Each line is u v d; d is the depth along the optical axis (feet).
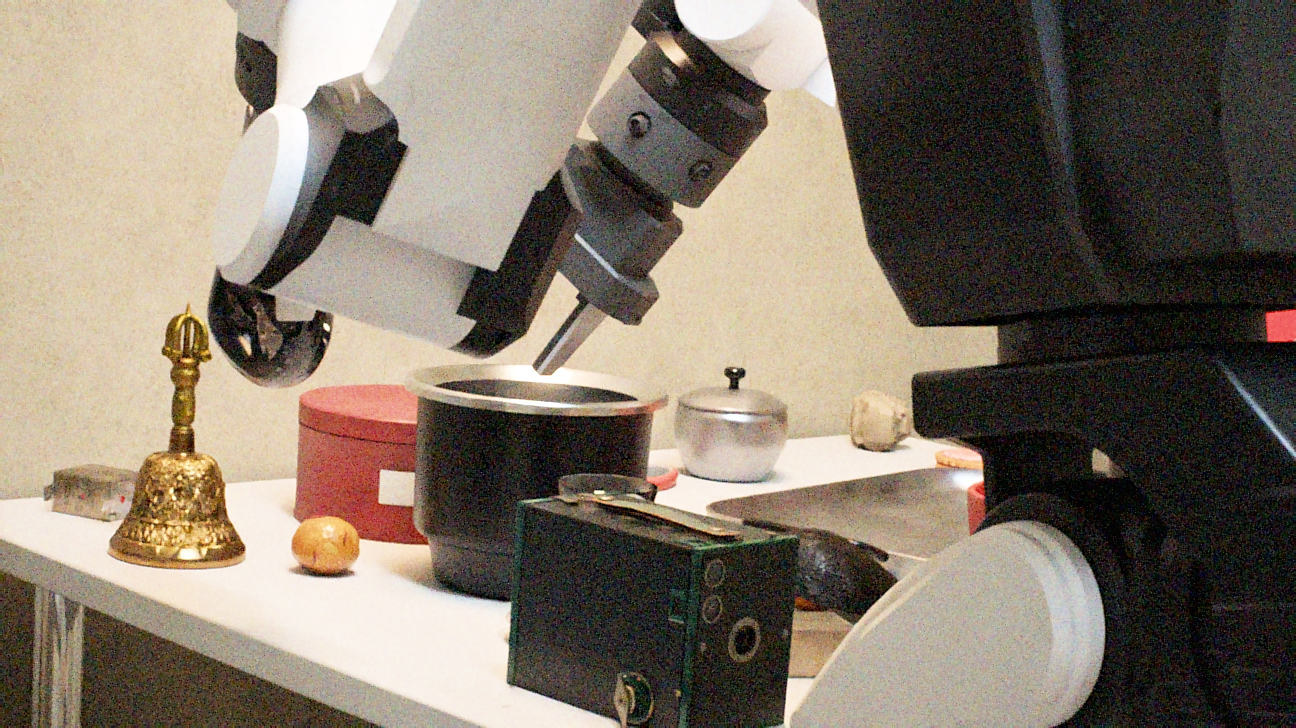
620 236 5.308
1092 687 3.562
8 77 6.074
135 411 6.440
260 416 6.693
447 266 3.712
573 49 3.492
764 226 7.798
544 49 3.474
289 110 3.681
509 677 4.851
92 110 6.240
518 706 4.709
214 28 6.437
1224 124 3.243
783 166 7.816
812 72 5.346
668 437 7.657
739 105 5.220
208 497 5.654
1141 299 3.490
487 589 5.526
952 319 3.737
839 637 5.061
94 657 6.454
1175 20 3.286
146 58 6.319
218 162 6.501
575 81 3.526
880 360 8.218
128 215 6.349
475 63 3.472
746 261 7.769
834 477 7.325
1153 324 3.618
